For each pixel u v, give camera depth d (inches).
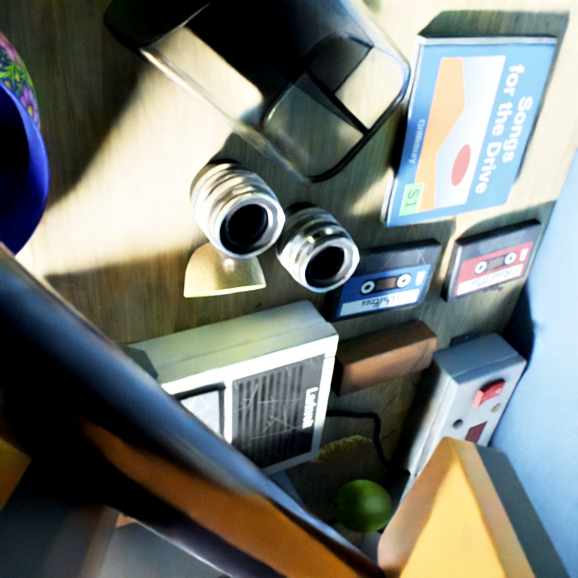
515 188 20.18
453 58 15.27
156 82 12.73
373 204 17.70
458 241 20.19
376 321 21.10
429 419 24.51
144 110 12.99
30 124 7.77
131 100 12.72
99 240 14.41
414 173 17.11
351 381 20.36
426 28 14.85
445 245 20.31
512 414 26.19
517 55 16.15
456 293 21.44
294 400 18.20
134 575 18.29
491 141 17.72
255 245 14.21
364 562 2.53
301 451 20.11
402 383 24.33
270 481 2.07
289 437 19.28
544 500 25.22
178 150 13.93
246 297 17.68
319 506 27.64
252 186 13.46
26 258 13.82
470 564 2.04
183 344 16.50
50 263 14.18
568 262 21.89
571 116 19.28
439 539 2.32
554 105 18.60
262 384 17.07
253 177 13.84
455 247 20.24
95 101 12.39
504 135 17.81
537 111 18.42
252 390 17.03
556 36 16.90
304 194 16.35
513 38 15.73
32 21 10.92
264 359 16.48
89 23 11.40
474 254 20.54
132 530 19.56
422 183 17.47
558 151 20.05
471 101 16.42
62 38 11.35
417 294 20.44
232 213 13.39
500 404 25.03
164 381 15.37
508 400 26.27
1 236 8.84
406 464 26.79
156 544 19.27
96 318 15.74
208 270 14.44
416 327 21.44
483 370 23.20
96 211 13.92
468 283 21.40
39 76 11.58
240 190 13.31
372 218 18.03
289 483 21.94
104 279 15.14
